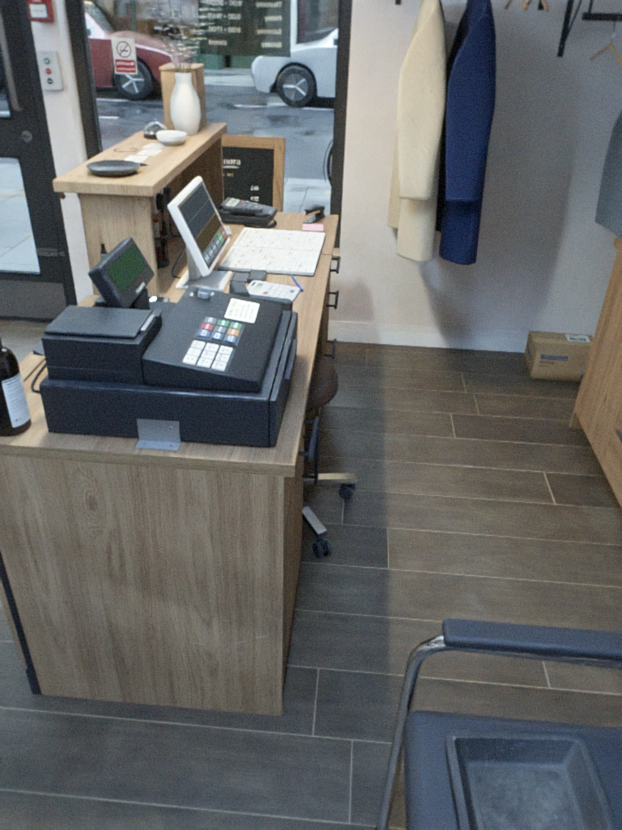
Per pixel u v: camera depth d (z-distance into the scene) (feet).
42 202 10.534
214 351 4.218
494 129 9.468
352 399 9.684
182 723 5.308
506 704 5.539
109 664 5.210
